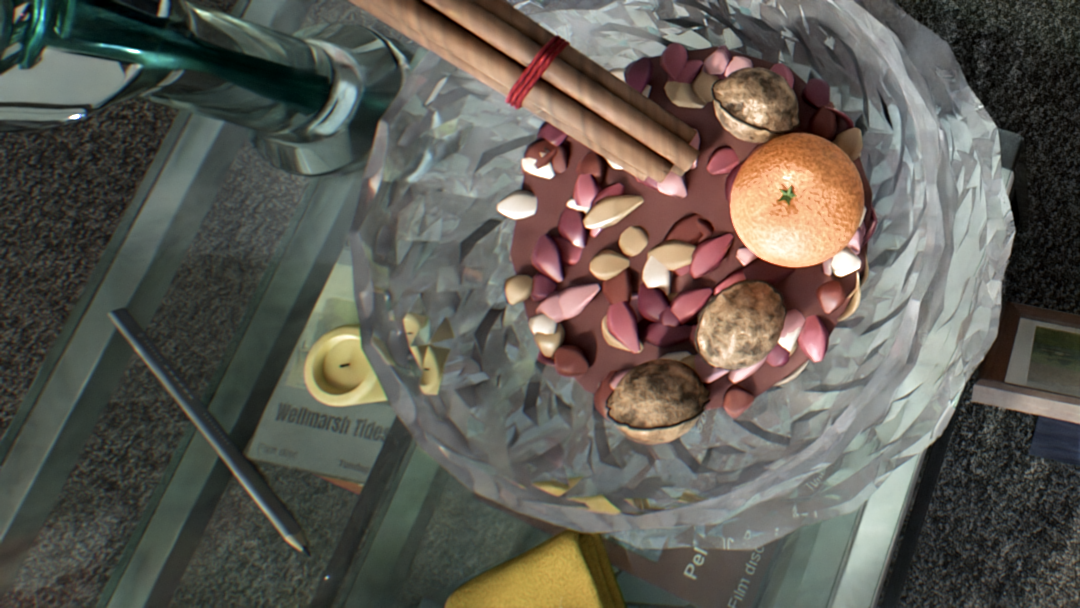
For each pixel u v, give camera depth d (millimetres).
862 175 461
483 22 414
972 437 899
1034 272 927
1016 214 779
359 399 488
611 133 431
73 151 1024
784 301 450
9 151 1029
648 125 434
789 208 413
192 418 533
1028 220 938
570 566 489
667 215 462
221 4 1049
